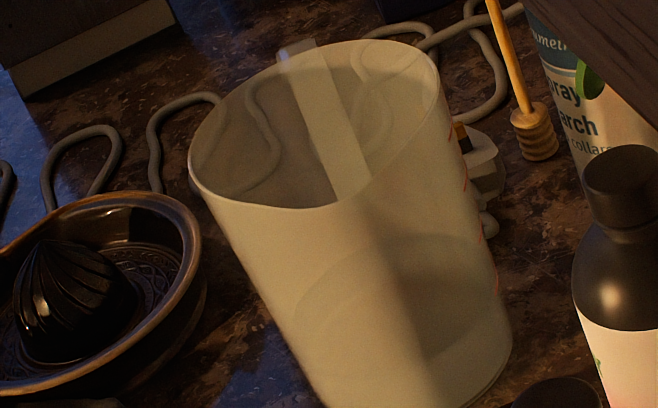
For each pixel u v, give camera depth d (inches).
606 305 21.76
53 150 43.97
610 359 22.33
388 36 43.19
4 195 43.24
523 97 36.23
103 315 36.34
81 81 46.95
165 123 43.60
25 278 36.38
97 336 36.35
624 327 21.74
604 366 22.61
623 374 22.34
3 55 45.83
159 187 40.87
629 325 21.68
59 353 36.41
